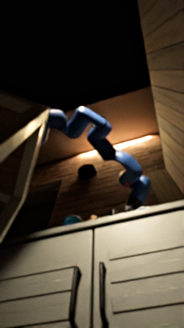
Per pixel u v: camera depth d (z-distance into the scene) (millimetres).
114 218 727
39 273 623
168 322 416
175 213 678
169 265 520
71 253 657
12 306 551
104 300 457
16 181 565
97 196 1642
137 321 433
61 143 2614
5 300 571
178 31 804
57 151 2659
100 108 2423
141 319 434
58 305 516
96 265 588
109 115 2450
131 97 2360
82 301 507
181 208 688
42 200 2210
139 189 946
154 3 990
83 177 1952
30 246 744
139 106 2395
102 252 623
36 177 2381
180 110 1004
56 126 932
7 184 602
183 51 803
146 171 1764
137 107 2401
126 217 714
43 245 729
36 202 2224
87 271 579
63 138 2587
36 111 439
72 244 691
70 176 2128
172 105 1106
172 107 1115
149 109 2404
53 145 2629
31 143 518
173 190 1419
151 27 1123
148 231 644
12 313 530
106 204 1506
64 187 1951
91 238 691
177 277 490
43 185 2171
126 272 538
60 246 699
